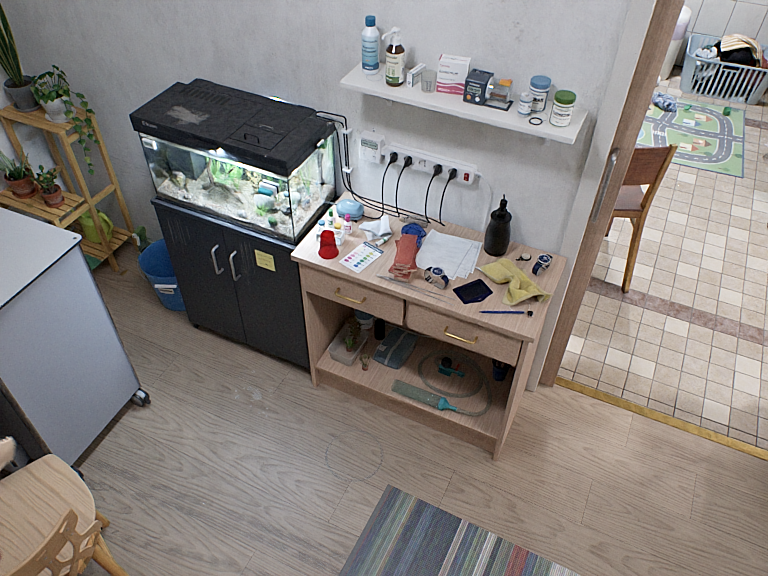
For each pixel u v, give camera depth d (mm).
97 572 2139
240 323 2662
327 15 1956
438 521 2269
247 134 2002
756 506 2329
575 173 1937
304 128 2073
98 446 2471
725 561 2188
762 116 4262
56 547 1496
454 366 2589
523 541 2227
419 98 1822
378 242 2158
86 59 2559
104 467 2408
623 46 1630
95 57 2529
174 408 2596
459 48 1839
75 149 2996
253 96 2214
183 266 2566
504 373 2497
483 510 2305
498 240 2075
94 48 2498
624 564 2176
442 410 2439
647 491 2364
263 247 2254
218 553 2186
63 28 2501
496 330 1933
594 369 2759
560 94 1674
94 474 2388
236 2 2070
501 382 2535
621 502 2333
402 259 1985
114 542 2210
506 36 1757
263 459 2438
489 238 2087
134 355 2785
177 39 2282
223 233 2311
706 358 2810
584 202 1975
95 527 1750
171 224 2410
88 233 3067
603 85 1728
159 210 2384
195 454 2450
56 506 1823
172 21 2238
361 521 2271
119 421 2550
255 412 2586
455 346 2663
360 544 2208
